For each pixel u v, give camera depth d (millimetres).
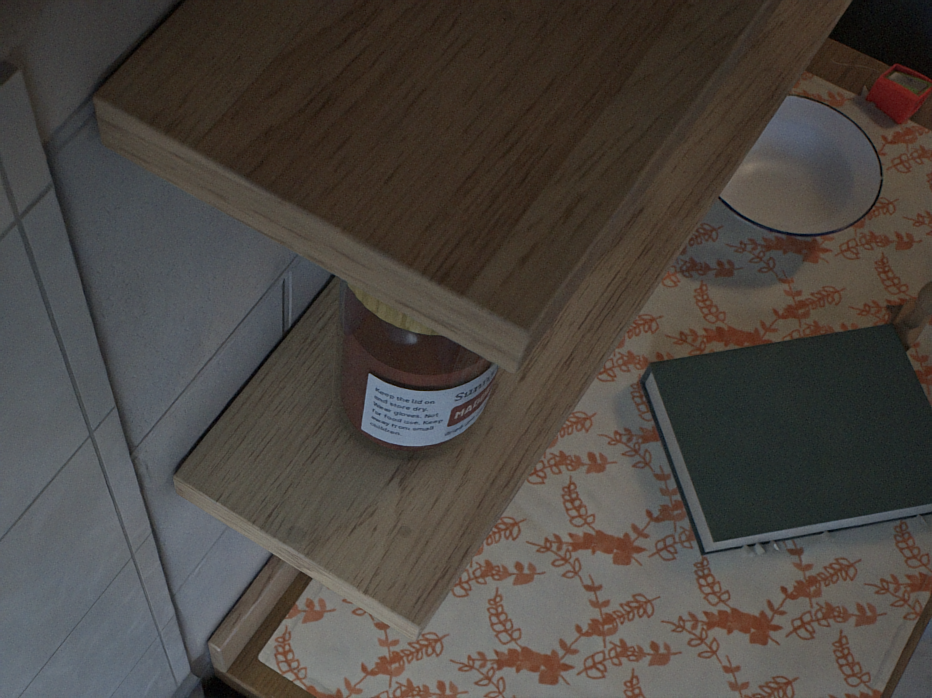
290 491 642
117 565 639
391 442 628
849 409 1079
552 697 1008
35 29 335
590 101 374
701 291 1171
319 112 370
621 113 372
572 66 379
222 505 638
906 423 1074
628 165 364
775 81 760
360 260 359
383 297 368
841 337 1109
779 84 759
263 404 663
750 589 1049
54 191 379
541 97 374
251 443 653
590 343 681
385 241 352
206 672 1023
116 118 373
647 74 378
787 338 1151
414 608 617
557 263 350
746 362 1097
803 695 1012
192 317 552
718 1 391
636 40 384
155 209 460
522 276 348
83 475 529
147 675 827
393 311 515
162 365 554
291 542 630
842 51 1297
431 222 355
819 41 774
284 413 661
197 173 372
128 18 372
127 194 434
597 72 378
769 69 764
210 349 596
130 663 771
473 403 604
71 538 559
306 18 385
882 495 1046
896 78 1252
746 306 1165
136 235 458
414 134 368
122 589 670
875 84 1244
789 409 1078
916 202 1218
